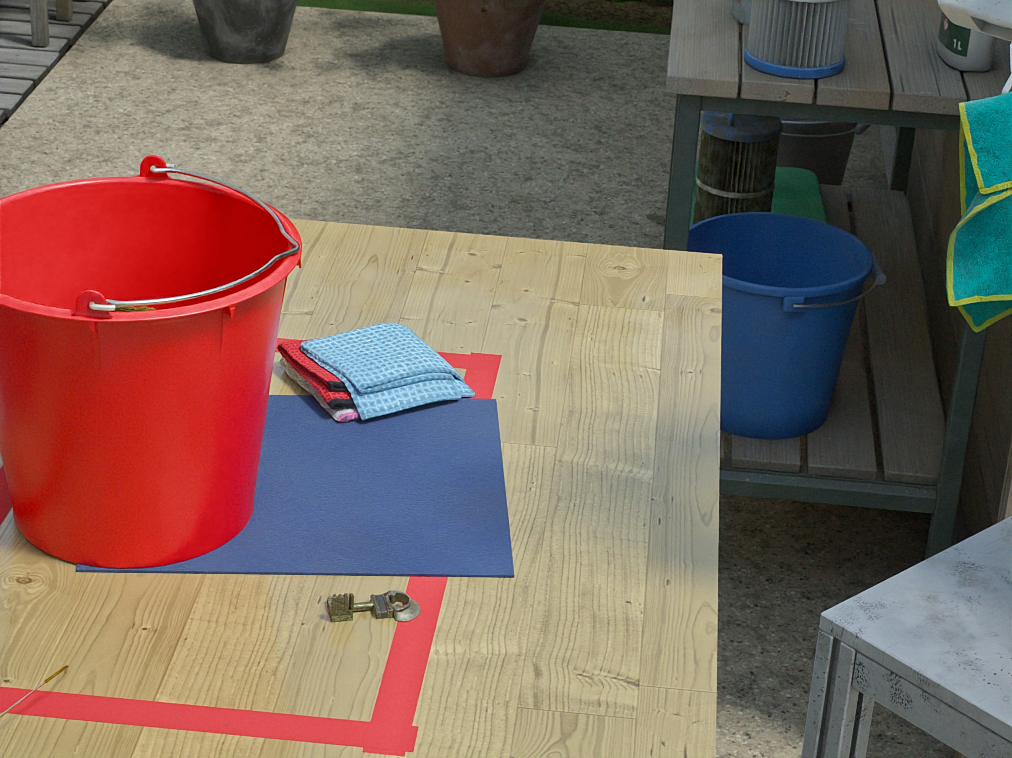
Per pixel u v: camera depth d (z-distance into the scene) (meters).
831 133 4.144
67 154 4.538
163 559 1.717
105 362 1.600
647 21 5.559
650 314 2.187
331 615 1.662
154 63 5.071
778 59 2.742
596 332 2.144
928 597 1.810
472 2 4.964
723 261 3.189
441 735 1.544
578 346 2.114
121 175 4.450
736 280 2.964
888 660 1.737
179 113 4.786
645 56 5.291
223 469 1.705
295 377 2.011
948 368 3.650
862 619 1.776
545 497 1.851
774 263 3.207
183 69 5.044
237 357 1.653
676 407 2.010
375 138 4.708
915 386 3.266
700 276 2.276
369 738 1.536
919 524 3.348
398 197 4.417
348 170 4.535
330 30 5.351
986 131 1.475
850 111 2.761
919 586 1.825
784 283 3.214
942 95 2.711
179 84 4.952
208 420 1.664
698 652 1.653
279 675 1.600
